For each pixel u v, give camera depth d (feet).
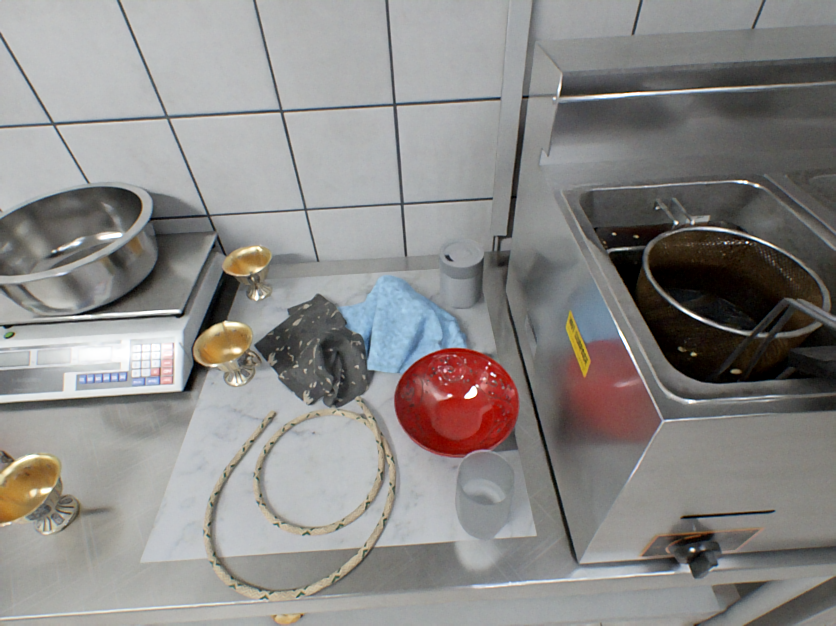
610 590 1.942
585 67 1.717
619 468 1.385
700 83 1.853
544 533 1.952
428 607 3.613
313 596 1.816
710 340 1.409
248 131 2.714
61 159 2.772
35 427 2.424
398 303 2.742
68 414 2.477
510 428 2.086
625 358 1.299
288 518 2.034
